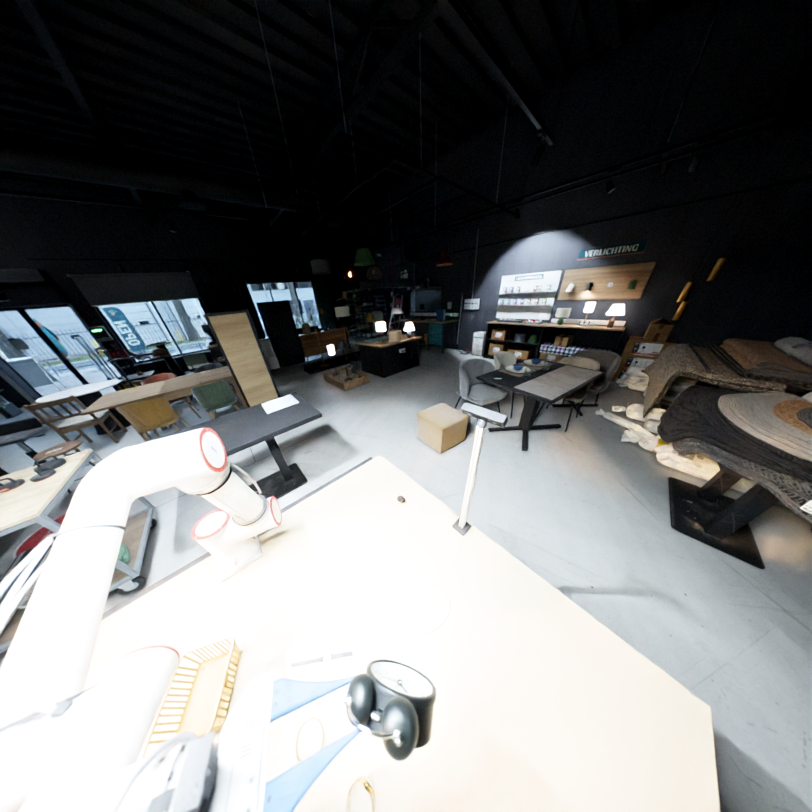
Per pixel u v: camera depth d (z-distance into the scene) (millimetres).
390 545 803
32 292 4369
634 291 3270
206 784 189
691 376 1894
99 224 4730
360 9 2092
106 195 4648
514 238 4207
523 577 672
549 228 3752
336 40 2309
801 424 948
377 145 4068
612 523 1447
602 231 3280
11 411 4298
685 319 2999
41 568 326
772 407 1101
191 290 6199
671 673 842
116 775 189
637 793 348
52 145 2472
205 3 1934
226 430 1575
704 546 1254
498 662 512
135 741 216
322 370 5393
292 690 271
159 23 1989
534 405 2272
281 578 721
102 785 181
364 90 2467
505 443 2344
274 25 2136
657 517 1449
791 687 770
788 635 891
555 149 3279
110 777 188
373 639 570
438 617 602
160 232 5398
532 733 416
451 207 4863
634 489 1673
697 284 2798
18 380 4777
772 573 1096
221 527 671
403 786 377
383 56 2500
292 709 258
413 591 665
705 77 2179
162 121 3069
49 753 199
